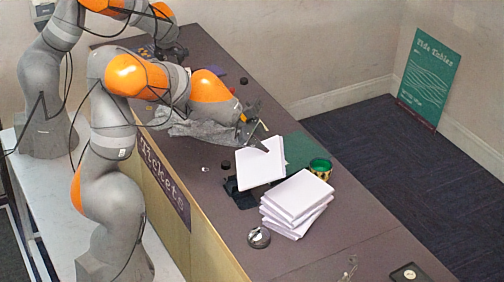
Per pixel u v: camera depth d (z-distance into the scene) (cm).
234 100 218.7
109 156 192.1
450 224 364.9
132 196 198.6
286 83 421.4
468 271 336.9
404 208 374.6
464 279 332.4
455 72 407.8
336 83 444.3
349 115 448.9
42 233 240.2
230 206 241.1
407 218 368.0
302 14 396.7
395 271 216.3
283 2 384.6
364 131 434.3
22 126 271.2
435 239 355.1
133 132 193.4
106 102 190.2
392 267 219.1
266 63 403.8
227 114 216.6
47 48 258.0
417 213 371.5
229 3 366.3
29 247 323.9
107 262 209.7
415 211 372.8
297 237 227.4
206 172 256.4
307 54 416.7
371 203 244.6
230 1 365.9
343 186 252.0
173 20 276.2
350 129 435.7
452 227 363.0
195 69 318.9
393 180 394.5
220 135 275.4
